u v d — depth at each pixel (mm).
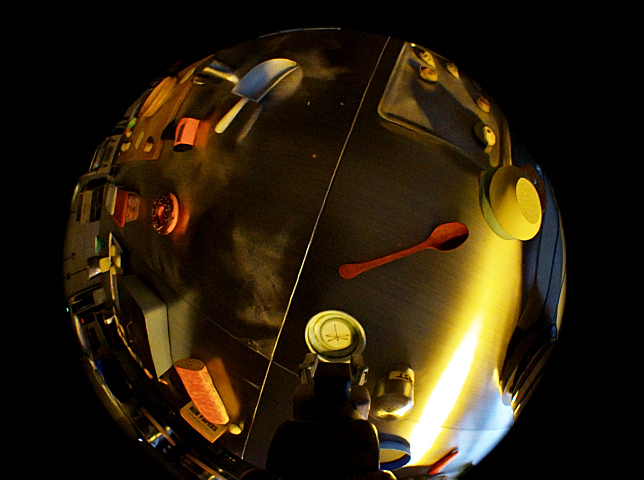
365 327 338
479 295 263
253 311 409
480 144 206
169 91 360
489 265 249
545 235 177
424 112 229
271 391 445
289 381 418
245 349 441
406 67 203
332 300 349
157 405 1285
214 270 426
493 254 243
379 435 375
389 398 256
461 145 222
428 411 324
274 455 70
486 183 167
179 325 525
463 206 249
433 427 325
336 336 349
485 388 271
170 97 377
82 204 1059
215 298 441
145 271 557
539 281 199
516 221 125
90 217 1407
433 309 295
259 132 332
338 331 346
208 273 434
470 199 242
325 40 228
